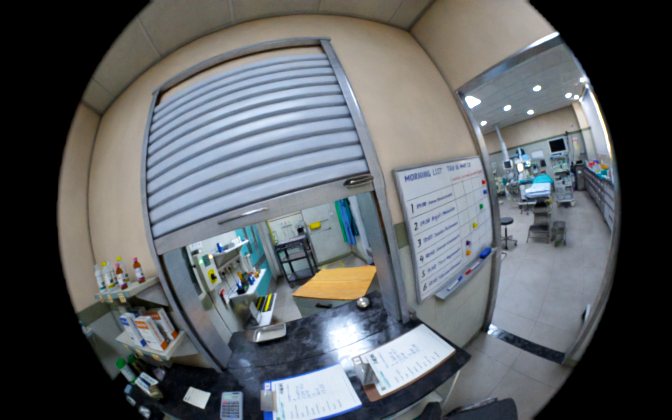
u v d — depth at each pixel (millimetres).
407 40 739
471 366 616
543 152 2443
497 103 2041
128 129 272
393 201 628
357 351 511
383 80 643
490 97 1846
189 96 380
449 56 636
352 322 712
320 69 529
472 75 578
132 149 307
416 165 634
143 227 352
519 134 3296
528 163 2387
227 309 1269
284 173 499
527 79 799
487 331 846
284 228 8139
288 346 599
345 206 3763
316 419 209
